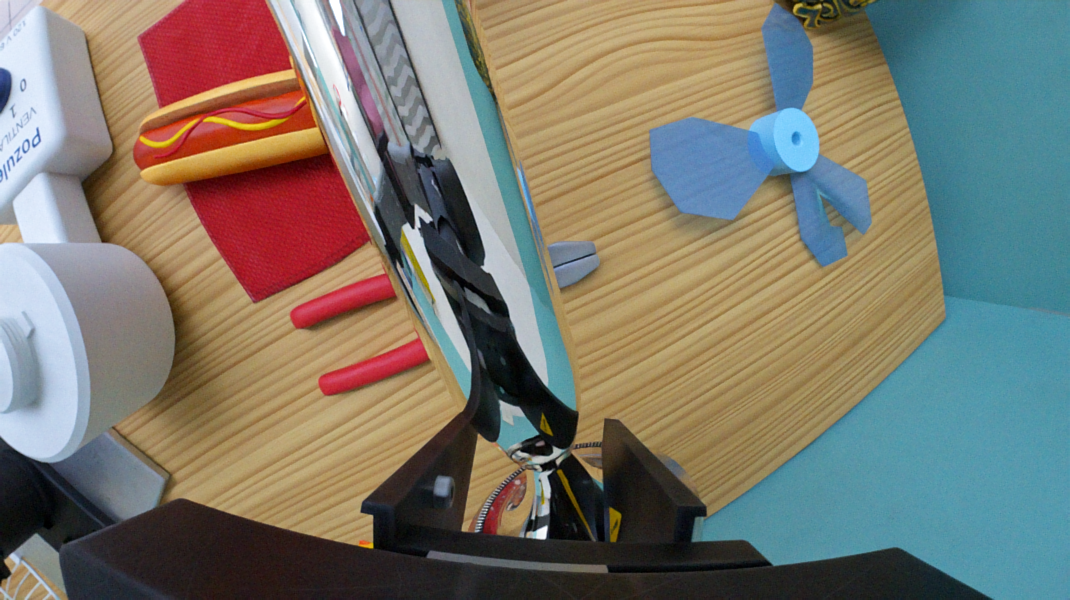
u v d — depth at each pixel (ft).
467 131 0.245
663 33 0.782
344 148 0.244
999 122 0.757
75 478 0.632
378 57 0.214
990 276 0.989
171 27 0.586
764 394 0.955
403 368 0.744
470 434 0.372
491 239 0.267
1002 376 0.775
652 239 0.841
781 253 0.908
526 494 0.403
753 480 0.992
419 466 0.221
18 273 0.348
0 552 0.430
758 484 1.014
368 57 0.213
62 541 0.584
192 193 0.654
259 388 0.735
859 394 1.034
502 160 0.266
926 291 1.048
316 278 0.731
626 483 0.295
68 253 0.429
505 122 0.272
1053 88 0.548
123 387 0.491
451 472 0.288
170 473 0.715
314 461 0.776
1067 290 0.710
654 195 0.828
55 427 0.386
